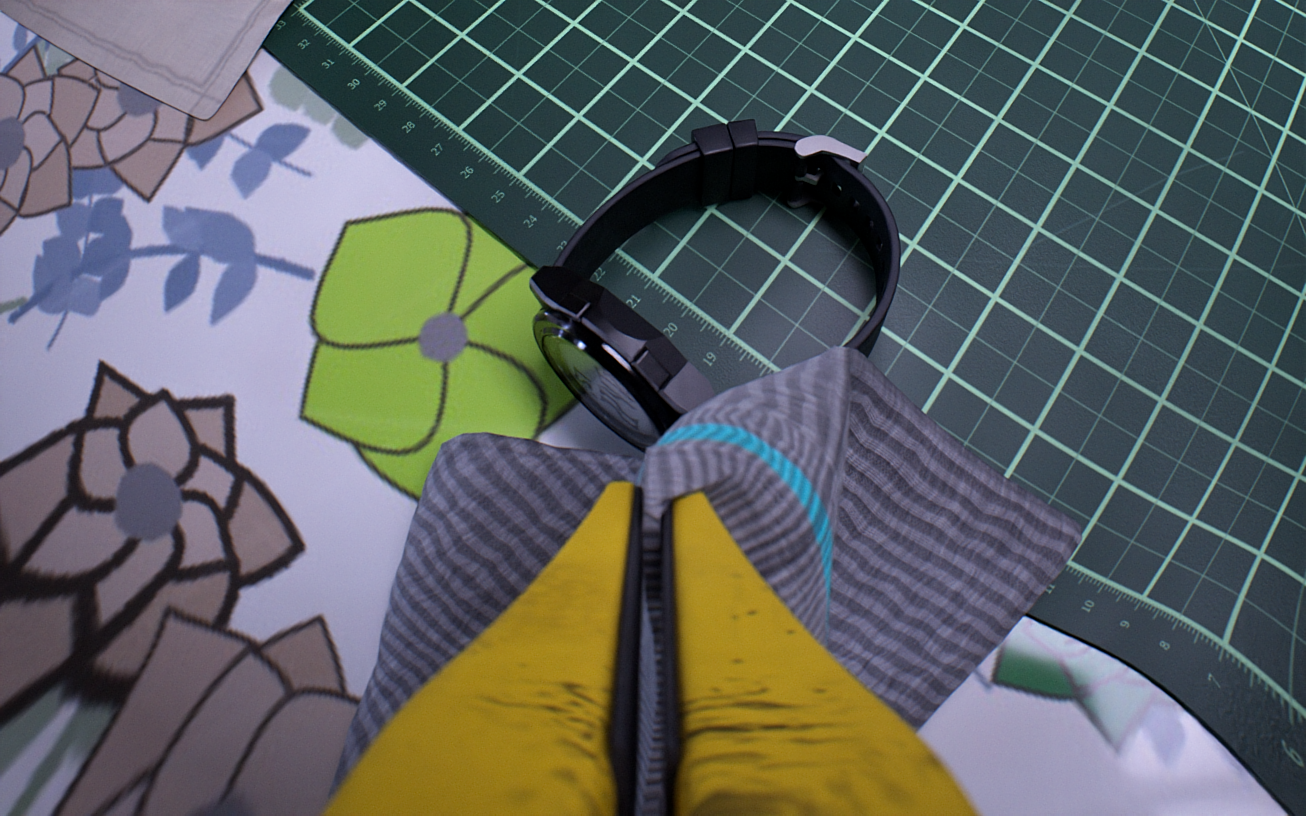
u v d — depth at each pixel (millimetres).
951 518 211
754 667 72
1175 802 180
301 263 262
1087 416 235
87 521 209
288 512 218
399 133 286
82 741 188
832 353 191
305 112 293
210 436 229
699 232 267
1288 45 307
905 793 51
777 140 257
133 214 269
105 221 267
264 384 240
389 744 55
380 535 217
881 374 220
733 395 157
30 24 311
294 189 277
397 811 51
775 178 267
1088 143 285
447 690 63
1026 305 254
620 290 256
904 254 263
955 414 236
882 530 211
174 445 225
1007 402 238
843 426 161
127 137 286
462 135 286
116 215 269
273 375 242
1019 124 289
